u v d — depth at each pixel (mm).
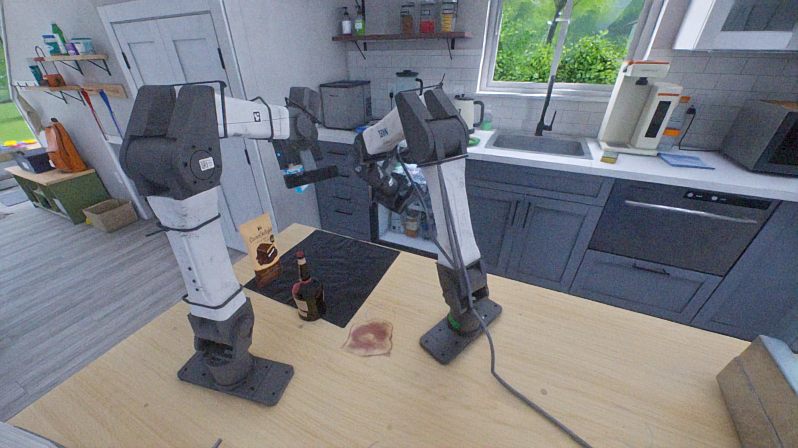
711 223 1333
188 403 480
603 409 463
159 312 1856
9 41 2438
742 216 1266
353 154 716
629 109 1566
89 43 1878
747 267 1351
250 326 481
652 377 506
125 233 2685
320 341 582
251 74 1596
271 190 1912
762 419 385
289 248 857
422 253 2079
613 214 1494
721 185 1231
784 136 1212
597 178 1448
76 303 1929
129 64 1877
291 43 1794
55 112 2689
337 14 2107
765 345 412
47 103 2674
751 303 1419
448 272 540
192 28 1519
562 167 1466
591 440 426
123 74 1973
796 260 1266
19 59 2510
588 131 1862
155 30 1637
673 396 477
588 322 611
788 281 1313
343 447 424
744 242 1312
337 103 2025
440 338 572
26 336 1700
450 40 1955
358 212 2241
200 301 424
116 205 2893
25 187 3067
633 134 1604
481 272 543
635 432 433
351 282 727
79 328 1750
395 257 812
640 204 1370
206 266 400
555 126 1927
